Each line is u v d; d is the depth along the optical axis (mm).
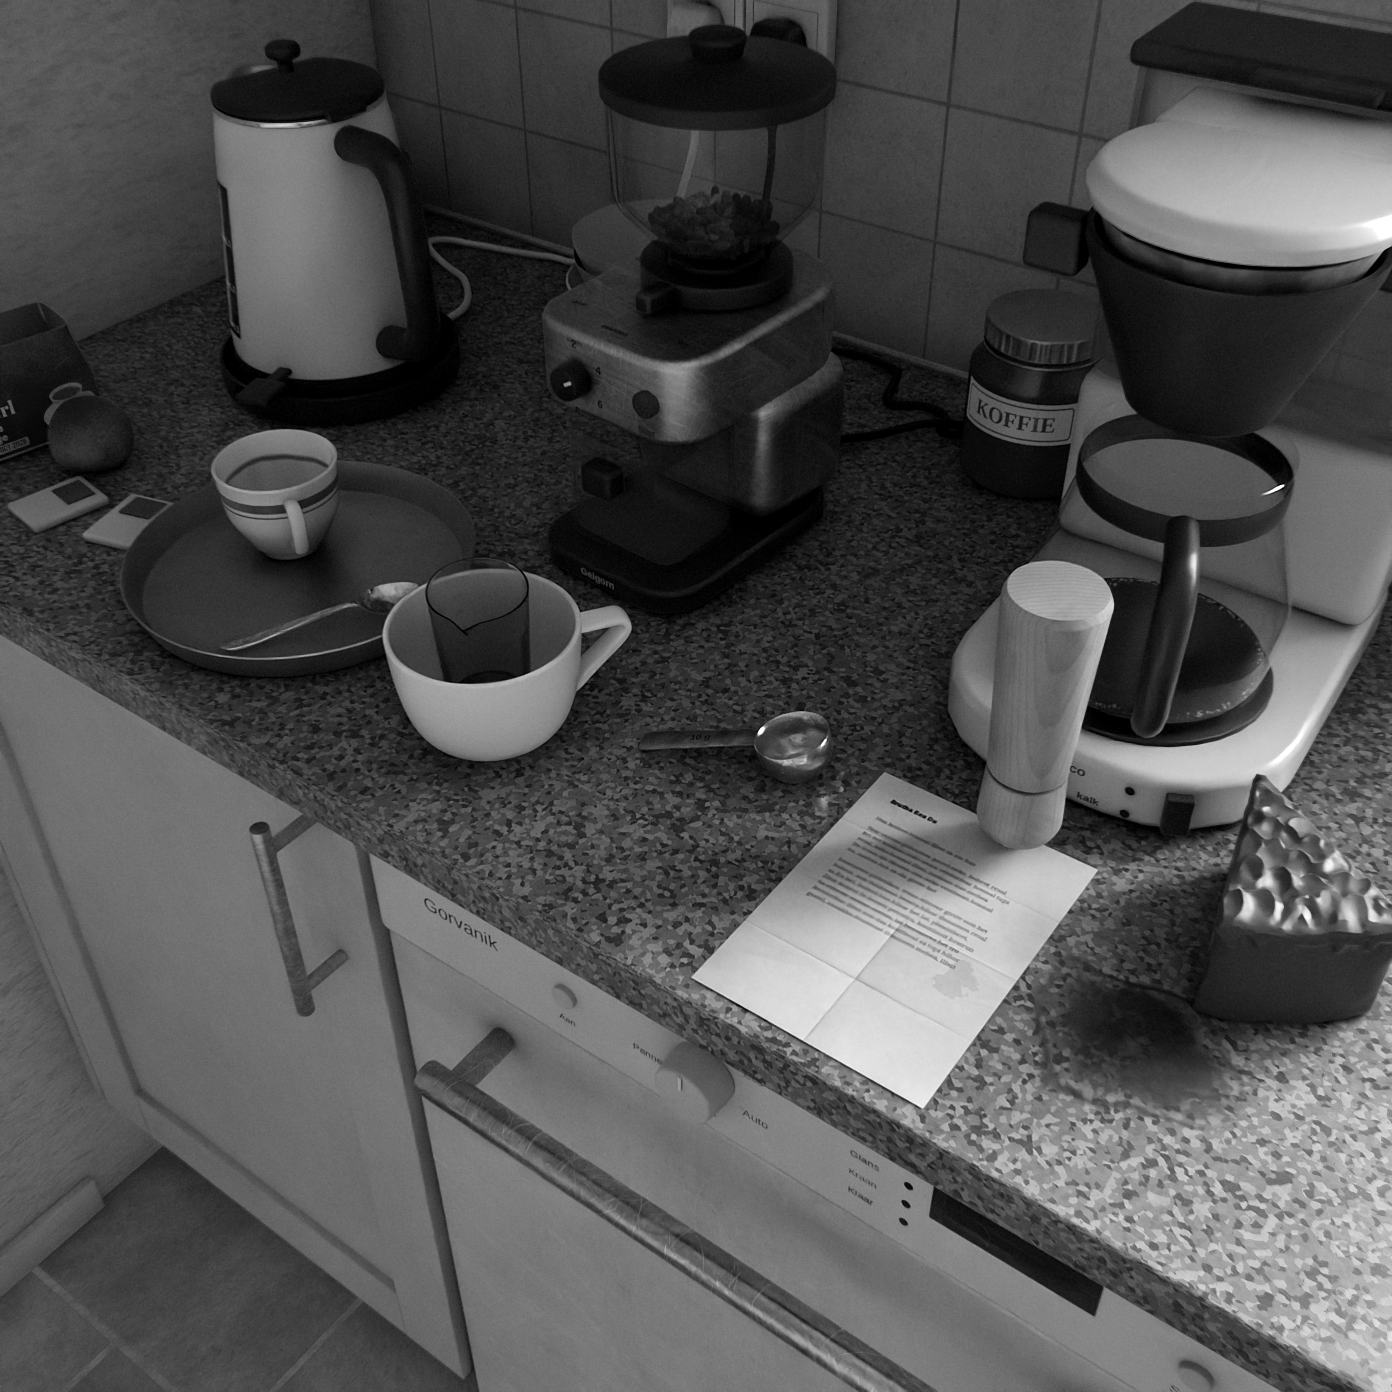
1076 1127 673
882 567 1000
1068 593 699
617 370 875
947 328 1180
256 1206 1469
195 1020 1316
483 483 1081
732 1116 843
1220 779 786
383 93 1074
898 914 768
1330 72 727
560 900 778
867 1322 882
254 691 907
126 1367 1533
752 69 846
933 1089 688
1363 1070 695
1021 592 700
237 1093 1351
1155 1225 637
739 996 729
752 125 813
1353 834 810
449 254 1376
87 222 1221
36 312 1129
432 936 948
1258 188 659
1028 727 727
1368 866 792
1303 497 848
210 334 1259
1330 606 874
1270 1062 699
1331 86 718
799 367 931
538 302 1300
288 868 1038
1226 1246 629
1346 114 728
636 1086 900
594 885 786
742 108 809
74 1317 1574
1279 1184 651
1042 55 1024
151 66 1215
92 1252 1629
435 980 987
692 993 732
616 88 834
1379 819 819
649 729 878
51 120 1164
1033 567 715
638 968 744
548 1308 1169
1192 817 797
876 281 1196
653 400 865
